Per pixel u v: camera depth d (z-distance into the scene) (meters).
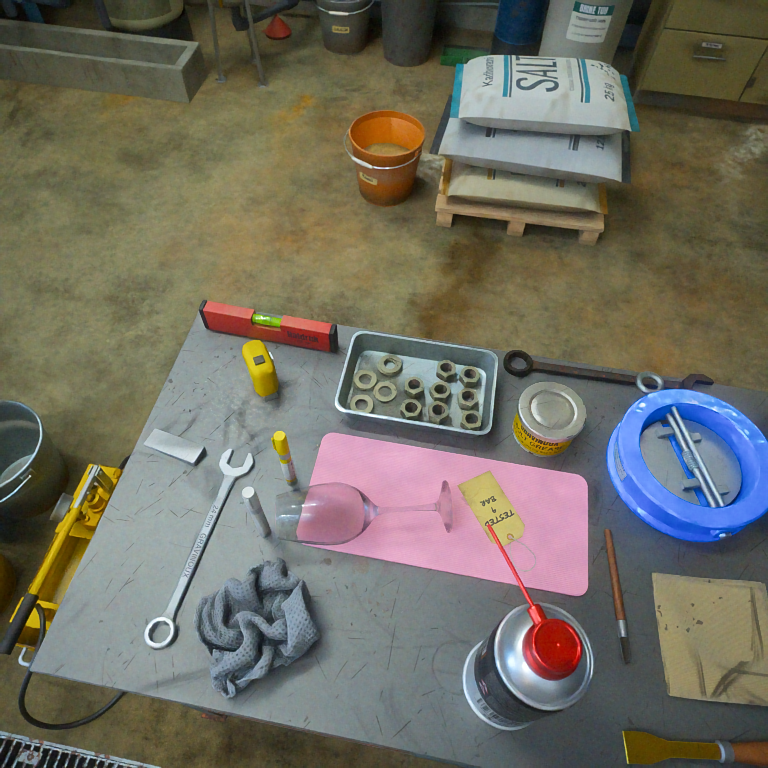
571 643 0.513
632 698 0.706
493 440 0.895
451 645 0.734
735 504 0.783
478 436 0.898
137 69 2.656
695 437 0.859
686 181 2.513
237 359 0.968
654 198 2.448
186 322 2.033
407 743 0.676
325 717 0.688
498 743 0.678
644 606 0.765
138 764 1.330
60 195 2.380
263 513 0.751
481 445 0.890
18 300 2.071
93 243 2.234
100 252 2.209
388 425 0.905
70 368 1.918
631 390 0.951
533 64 2.014
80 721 1.357
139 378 1.902
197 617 0.718
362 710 0.693
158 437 0.881
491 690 0.588
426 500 0.835
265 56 2.993
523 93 1.924
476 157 2.076
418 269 2.195
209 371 0.953
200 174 2.471
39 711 1.383
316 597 0.763
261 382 0.885
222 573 0.777
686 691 0.702
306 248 2.243
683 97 2.770
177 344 1.980
